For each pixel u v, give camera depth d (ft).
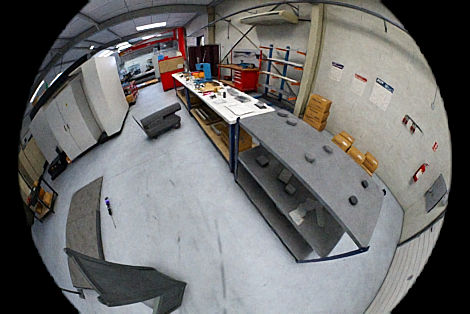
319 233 2.620
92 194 4.400
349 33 3.250
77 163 6.060
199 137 7.878
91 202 4.011
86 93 5.067
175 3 7.865
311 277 2.865
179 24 19.341
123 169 5.979
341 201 1.820
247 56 12.175
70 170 5.430
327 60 6.159
